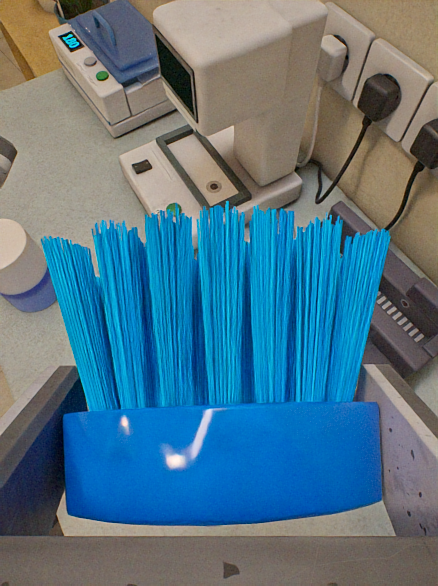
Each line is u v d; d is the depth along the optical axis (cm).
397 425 8.5
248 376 9.7
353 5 44.0
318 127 59.6
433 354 39.3
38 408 8.6
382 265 9.2
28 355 51.1
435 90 39.6
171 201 56.0
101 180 64.1
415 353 39.4
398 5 39.5
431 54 39.1
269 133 47.7
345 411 8.3
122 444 7.8
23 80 209.7
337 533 41.3
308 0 38.2
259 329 8.2
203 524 7.2
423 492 7.5
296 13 37.3
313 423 7.8
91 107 70.2
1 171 10.2
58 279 8.8
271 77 39.3
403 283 42.9
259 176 54.6
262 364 8.3
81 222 60.4
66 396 9.6
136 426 7.8
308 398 8.6
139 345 8.6
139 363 8.4
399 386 9.5
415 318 42.9
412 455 7.9
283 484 7.4
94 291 9.1
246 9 36.9
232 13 36.7
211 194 56.4
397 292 43.1
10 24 98.4
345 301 9.3
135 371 8.4
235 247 7.9
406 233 54.4
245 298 9.5
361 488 8.2
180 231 7.9
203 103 37.8
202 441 7.4
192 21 36.3
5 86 207.9
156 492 7.4
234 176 56.3
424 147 41.1
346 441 8.1
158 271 8.0
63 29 68.1
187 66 35.6
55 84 75.2
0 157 10.1
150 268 8.0
